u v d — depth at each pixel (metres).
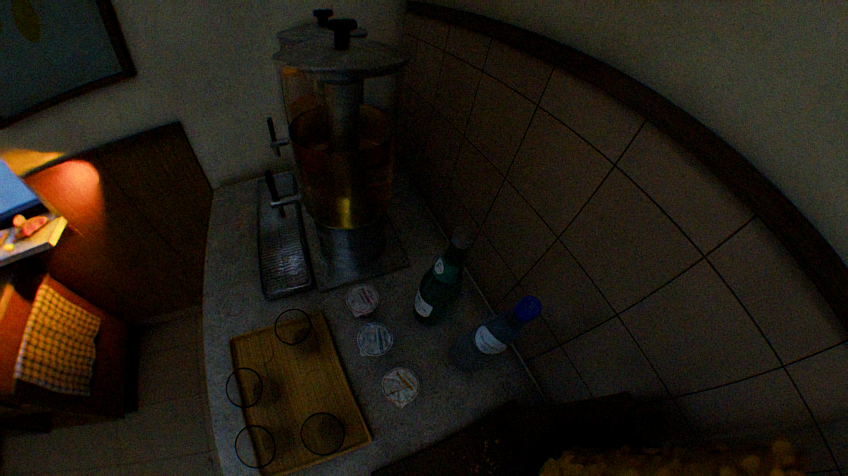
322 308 0.538
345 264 0.590
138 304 0.890
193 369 0.988
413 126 0.741
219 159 0.694
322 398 0.412
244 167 0.767
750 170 0.126
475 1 0.379
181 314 1.117
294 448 0.339
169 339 1.039
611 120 0.247
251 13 0.440
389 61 0.276
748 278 0.142
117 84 0.359
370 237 0.546
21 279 0.346
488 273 0.582
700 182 0.175
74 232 0.490
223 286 0.514
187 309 1.114
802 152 0.089
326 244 0.546
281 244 0.619
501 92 0.396
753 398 0.127
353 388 0.441
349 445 0.364
